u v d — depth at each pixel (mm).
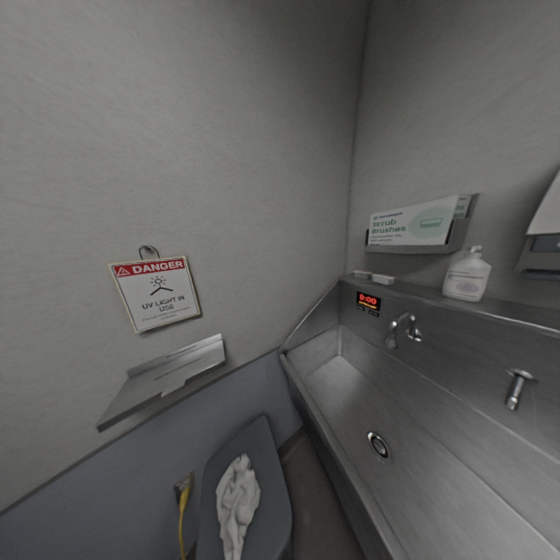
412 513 497
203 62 465
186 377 483
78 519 541
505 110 467
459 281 510
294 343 793
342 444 437
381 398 755
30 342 409
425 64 579
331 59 664
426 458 586
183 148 469
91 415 493
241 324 686
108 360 481
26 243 376
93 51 380
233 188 558
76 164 386
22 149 357
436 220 503
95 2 377
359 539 460
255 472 604
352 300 839
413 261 671
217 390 689
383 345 730
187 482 698
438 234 505
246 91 527
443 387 571
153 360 536
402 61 628
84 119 383
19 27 345
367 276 786
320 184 761
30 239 377
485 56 489
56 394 449
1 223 361
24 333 402
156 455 613
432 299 532
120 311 469
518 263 474
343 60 693
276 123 595
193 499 736
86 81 379
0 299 379
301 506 872
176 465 662
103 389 492
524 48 450
